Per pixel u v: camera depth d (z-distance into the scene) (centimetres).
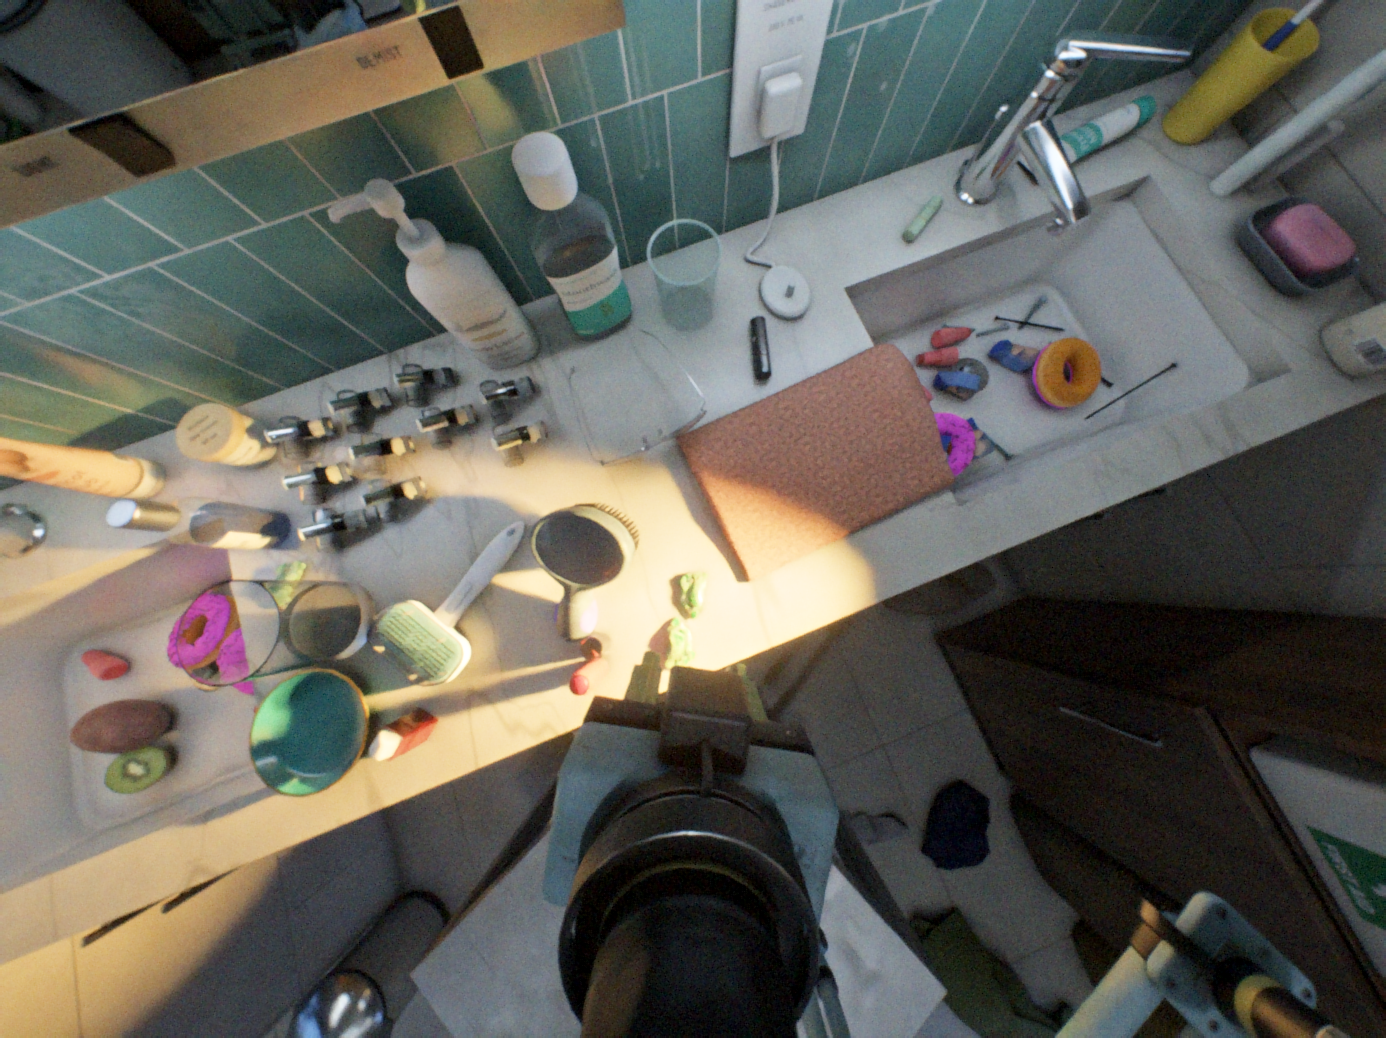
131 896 41.9
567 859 13.8
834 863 57.1
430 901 114.0
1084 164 55.9
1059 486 47.9
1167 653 72.6
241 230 34.8
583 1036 8.6
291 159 31.7
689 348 52.0
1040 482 48.0
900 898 114.3
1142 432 48.9
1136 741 69.0
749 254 53.4
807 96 41.2
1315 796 50.9
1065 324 69.5
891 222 54.8
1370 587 60.9
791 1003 9.4
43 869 49.2
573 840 13.8
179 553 53.1
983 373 66.3
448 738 44.1
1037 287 70.7
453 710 44.6
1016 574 128.4
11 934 41.5
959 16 40.4
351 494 49.3
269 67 19.4
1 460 38.9
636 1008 8.3
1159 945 22.7
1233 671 62.1
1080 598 109.4
